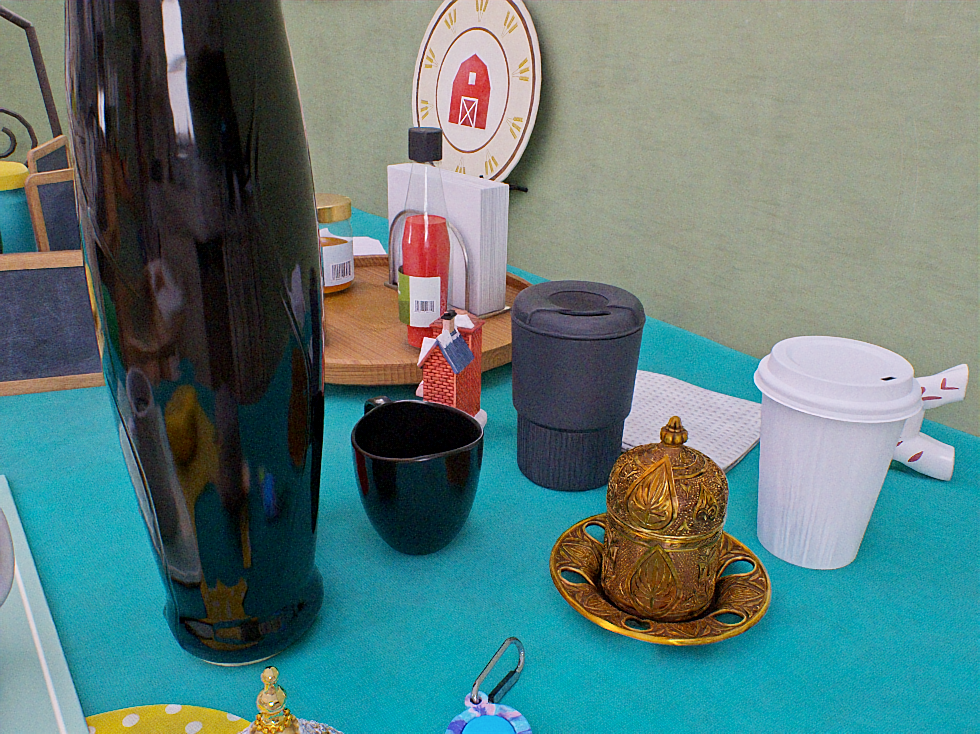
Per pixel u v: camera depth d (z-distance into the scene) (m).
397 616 0.485
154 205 0.342
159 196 0.341
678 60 1.009
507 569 0.528
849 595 0.514
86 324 0.736
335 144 1.687
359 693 0.432
